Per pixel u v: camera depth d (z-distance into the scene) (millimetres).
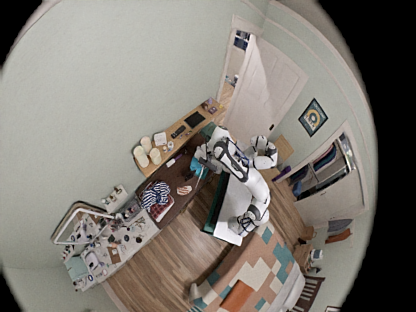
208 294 1071
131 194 1289
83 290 805
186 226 1930
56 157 366
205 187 2176
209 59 750
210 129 1471
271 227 1320
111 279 1493
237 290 983
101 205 939
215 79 1016
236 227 998
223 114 2867
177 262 1704
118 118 588
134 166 1013
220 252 1750
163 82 651
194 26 442
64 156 411
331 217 837
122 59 373
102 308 872
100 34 215
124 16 217
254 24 577
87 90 344
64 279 658
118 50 327
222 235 1129
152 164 900
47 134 268
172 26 383
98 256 1056
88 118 433
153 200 1064
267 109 1482
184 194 1232
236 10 411
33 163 237
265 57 972
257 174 556
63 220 535
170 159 1411
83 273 831
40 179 304
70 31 109
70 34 118
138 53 405
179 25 396
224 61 866
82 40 177
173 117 985
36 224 319
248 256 1205
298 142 1313
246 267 1154
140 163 834
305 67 568
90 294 903
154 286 1523
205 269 1648
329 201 897
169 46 478
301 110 1003
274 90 1178
